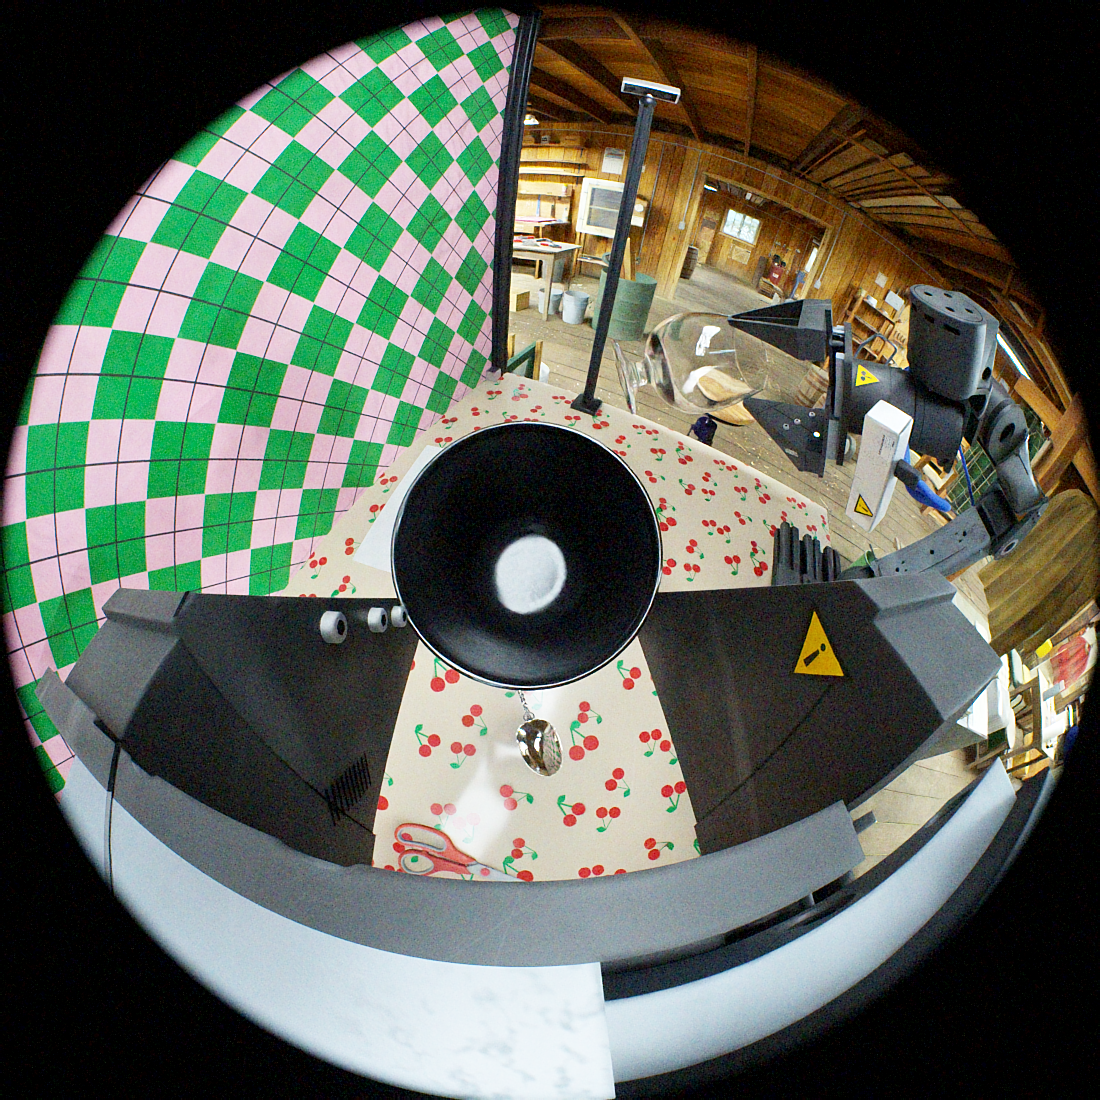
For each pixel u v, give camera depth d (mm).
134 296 80
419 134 214
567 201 3305
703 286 5225
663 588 547
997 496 186
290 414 361
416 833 328
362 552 523
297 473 419
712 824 55
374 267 346
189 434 227
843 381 170
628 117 1925
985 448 135
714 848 52
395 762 373
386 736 76
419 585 110
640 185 2827
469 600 151
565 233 3828
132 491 174
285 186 146
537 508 163
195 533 279
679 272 3713
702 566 577
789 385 3090
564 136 2324
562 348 2685
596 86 1143
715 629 63
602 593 142
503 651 125
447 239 426
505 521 168
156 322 123
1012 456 102
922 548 292
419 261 410
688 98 974
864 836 904
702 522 630
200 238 108
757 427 2427
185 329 161
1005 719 612
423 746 390
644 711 443
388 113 149
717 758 58
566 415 753
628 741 420
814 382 2520
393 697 84
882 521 2110
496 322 697
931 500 119
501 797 368
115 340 86
